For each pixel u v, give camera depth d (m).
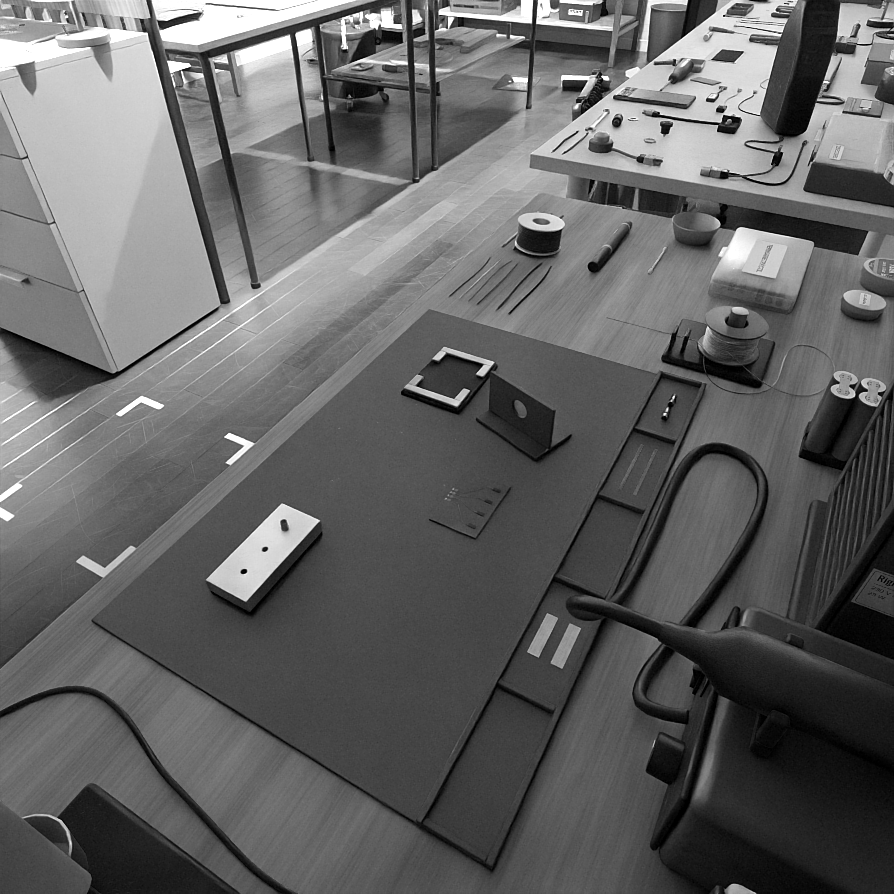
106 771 0.372
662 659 0.410
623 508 0.509
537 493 0.522
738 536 0.491
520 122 3.612
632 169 1.089
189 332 2.102
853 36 1.753
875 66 1.422
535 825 0.349
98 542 1.474
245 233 2.170
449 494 0.520
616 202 2.664
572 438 0.569
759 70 1.543
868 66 1.428
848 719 0.266
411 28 2.587
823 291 0.751
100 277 1.780
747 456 0.542
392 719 0.389
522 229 0.812
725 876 0.298
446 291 0.763
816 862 0.261
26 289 1.871
